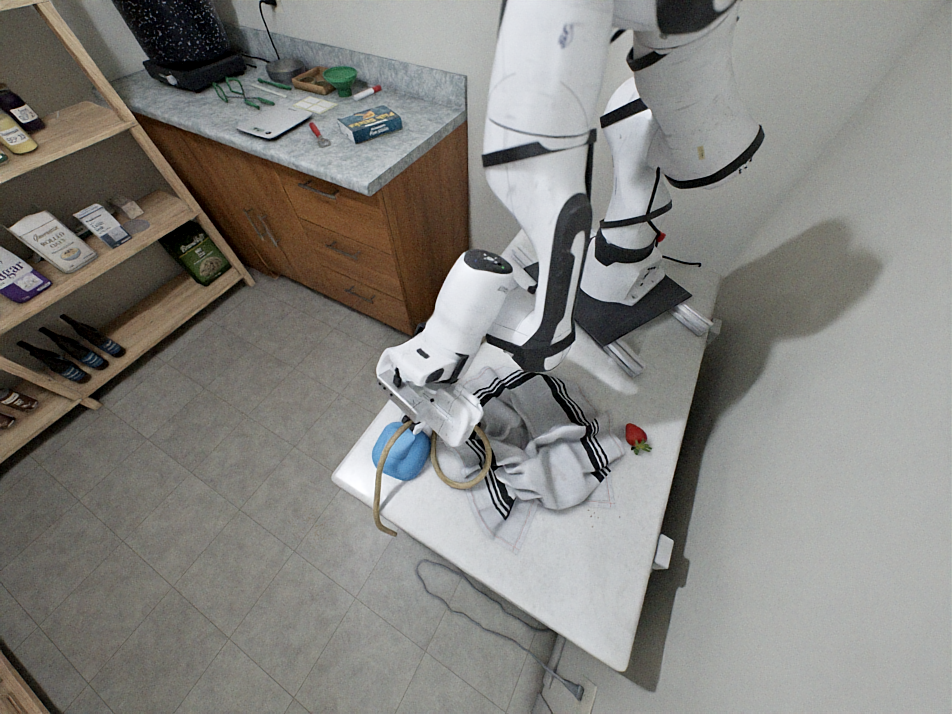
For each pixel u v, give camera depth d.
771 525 0.497
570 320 0.472
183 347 1.819
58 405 1.526
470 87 1.256
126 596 1.229
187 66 1.356
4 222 1.248
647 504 0.600
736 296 1.048
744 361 0.806
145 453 1.511
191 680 1.108
